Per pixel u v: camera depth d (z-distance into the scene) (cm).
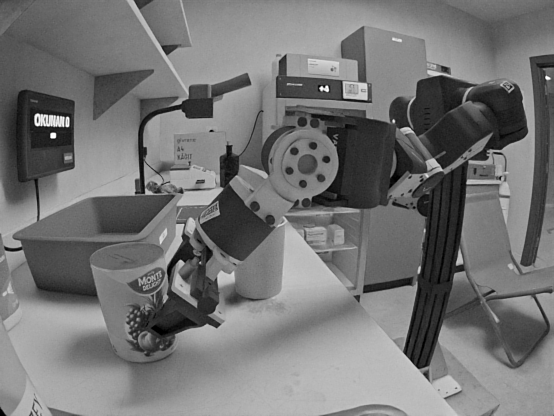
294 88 165.7
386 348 28.2
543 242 292.8
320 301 39.1
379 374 24.3
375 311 195.4
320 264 51.6
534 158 220.6
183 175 125.3
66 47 50.5
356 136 28.5
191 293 20.5
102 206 63.2
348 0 215.0
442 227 57.8
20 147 39.6
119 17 43.0
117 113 112.4
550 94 449.8
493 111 38.9
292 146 23.3
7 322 23.5
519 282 140.6
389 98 191.8
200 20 198.3
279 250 39.5
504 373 109.5
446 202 56.9
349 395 22.0
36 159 44.6
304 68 173.5
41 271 34.3
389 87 190.4
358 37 189.2
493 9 207.8
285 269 49.7
